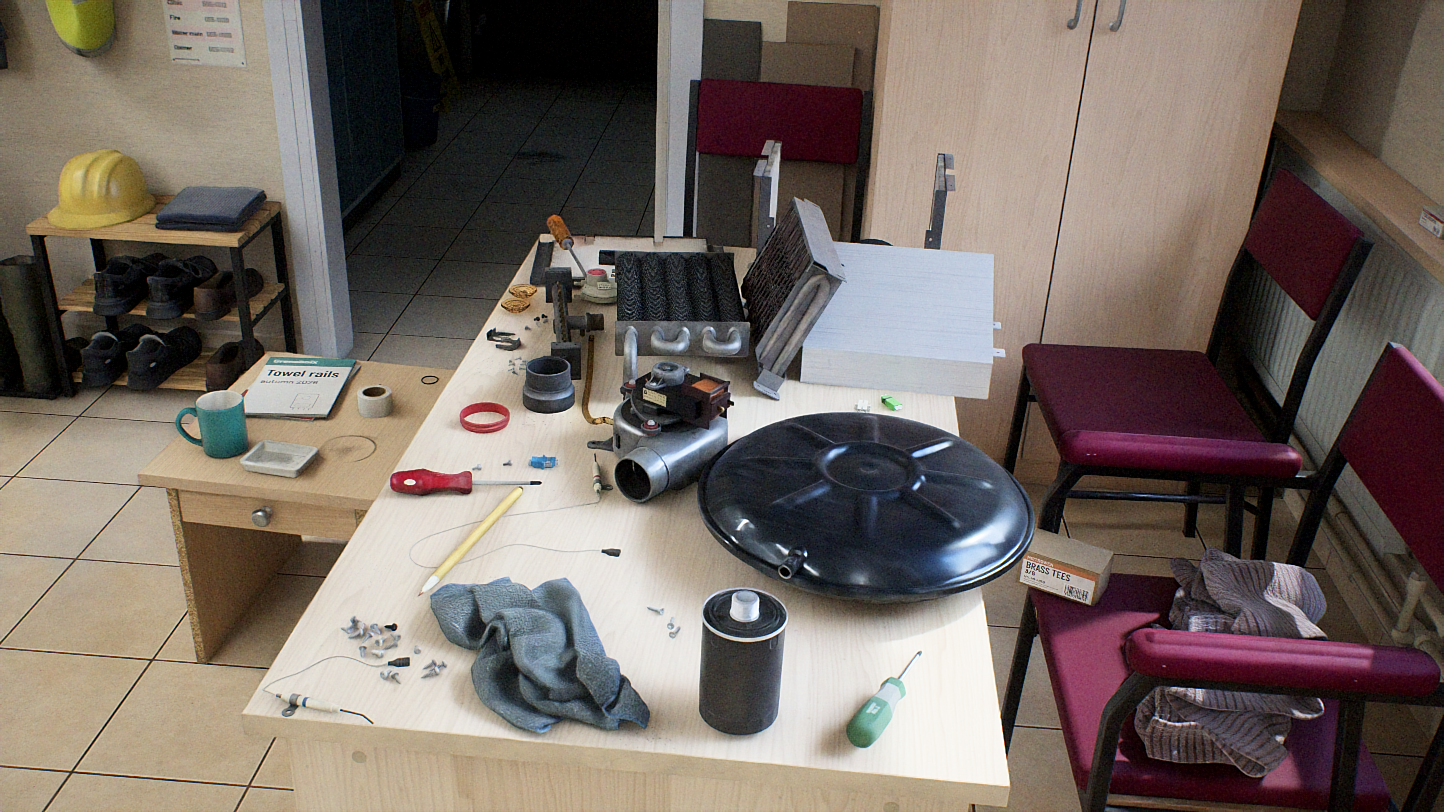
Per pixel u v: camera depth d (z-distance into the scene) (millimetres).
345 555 1470
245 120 3306
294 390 2514
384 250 4378
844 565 1372
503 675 1280
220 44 3218
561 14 6429
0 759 2222
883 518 1425
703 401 1610
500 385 1857
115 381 3372
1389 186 2595
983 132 2767
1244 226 2820
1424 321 2289
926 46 2695
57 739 2270
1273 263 2507
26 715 2320
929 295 1929
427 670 1300
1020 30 2667
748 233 3306
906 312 1911
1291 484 1946
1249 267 3182
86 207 3172
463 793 1284
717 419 1667
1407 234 2340
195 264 3341
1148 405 2527
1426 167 2563
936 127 2769
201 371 3453
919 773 1197
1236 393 3402
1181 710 1658
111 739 2274
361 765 1279
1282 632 1729
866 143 3054
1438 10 2557
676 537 1528
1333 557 2851
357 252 4353
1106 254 2870
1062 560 1932
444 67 5971
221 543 2472
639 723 1228
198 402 2287
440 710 1248
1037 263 2891
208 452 2298
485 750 1226
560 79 6534
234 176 3376
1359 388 2532
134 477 3043
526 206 4825
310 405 2463
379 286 4104
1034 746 2348
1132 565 2875
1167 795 1636
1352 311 2573
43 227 3159
